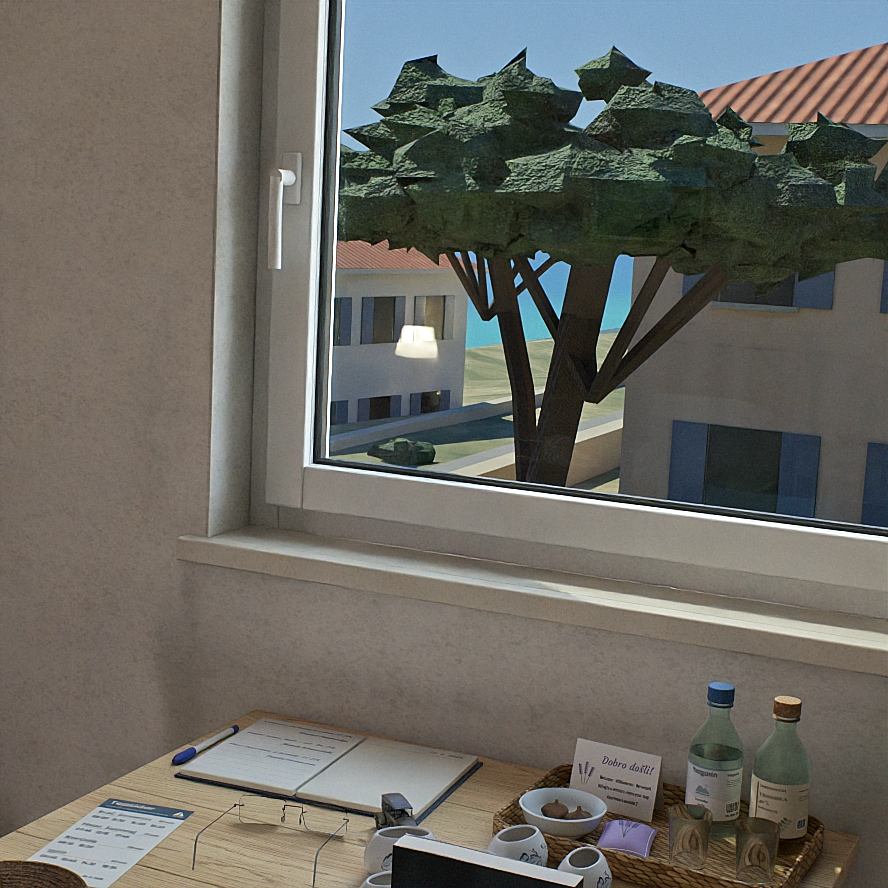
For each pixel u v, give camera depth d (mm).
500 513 1969
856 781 1730
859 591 1804
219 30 1977
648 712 1829
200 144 2008
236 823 1664
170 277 2052
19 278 2162
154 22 2017
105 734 2190
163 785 1763
